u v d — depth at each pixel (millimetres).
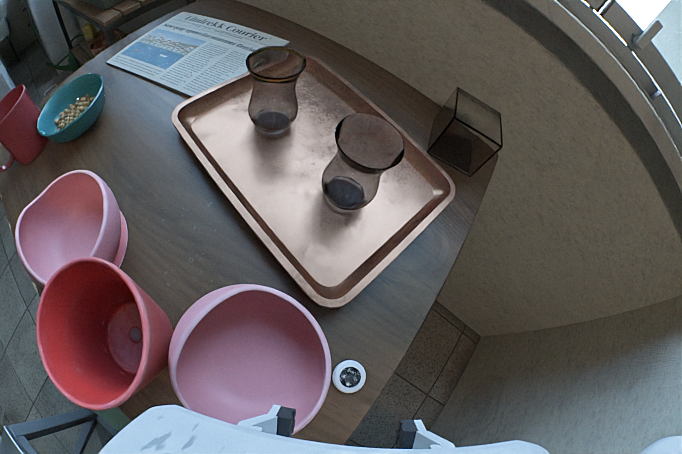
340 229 296
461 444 693
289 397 216
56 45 848
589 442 328
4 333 541
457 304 1005
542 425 491
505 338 914
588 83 265
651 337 336
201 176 282
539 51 287
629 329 418
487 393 784
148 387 196
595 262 465
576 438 369
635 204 317
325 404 232
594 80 254
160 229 251
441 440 121
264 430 129
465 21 327
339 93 366
